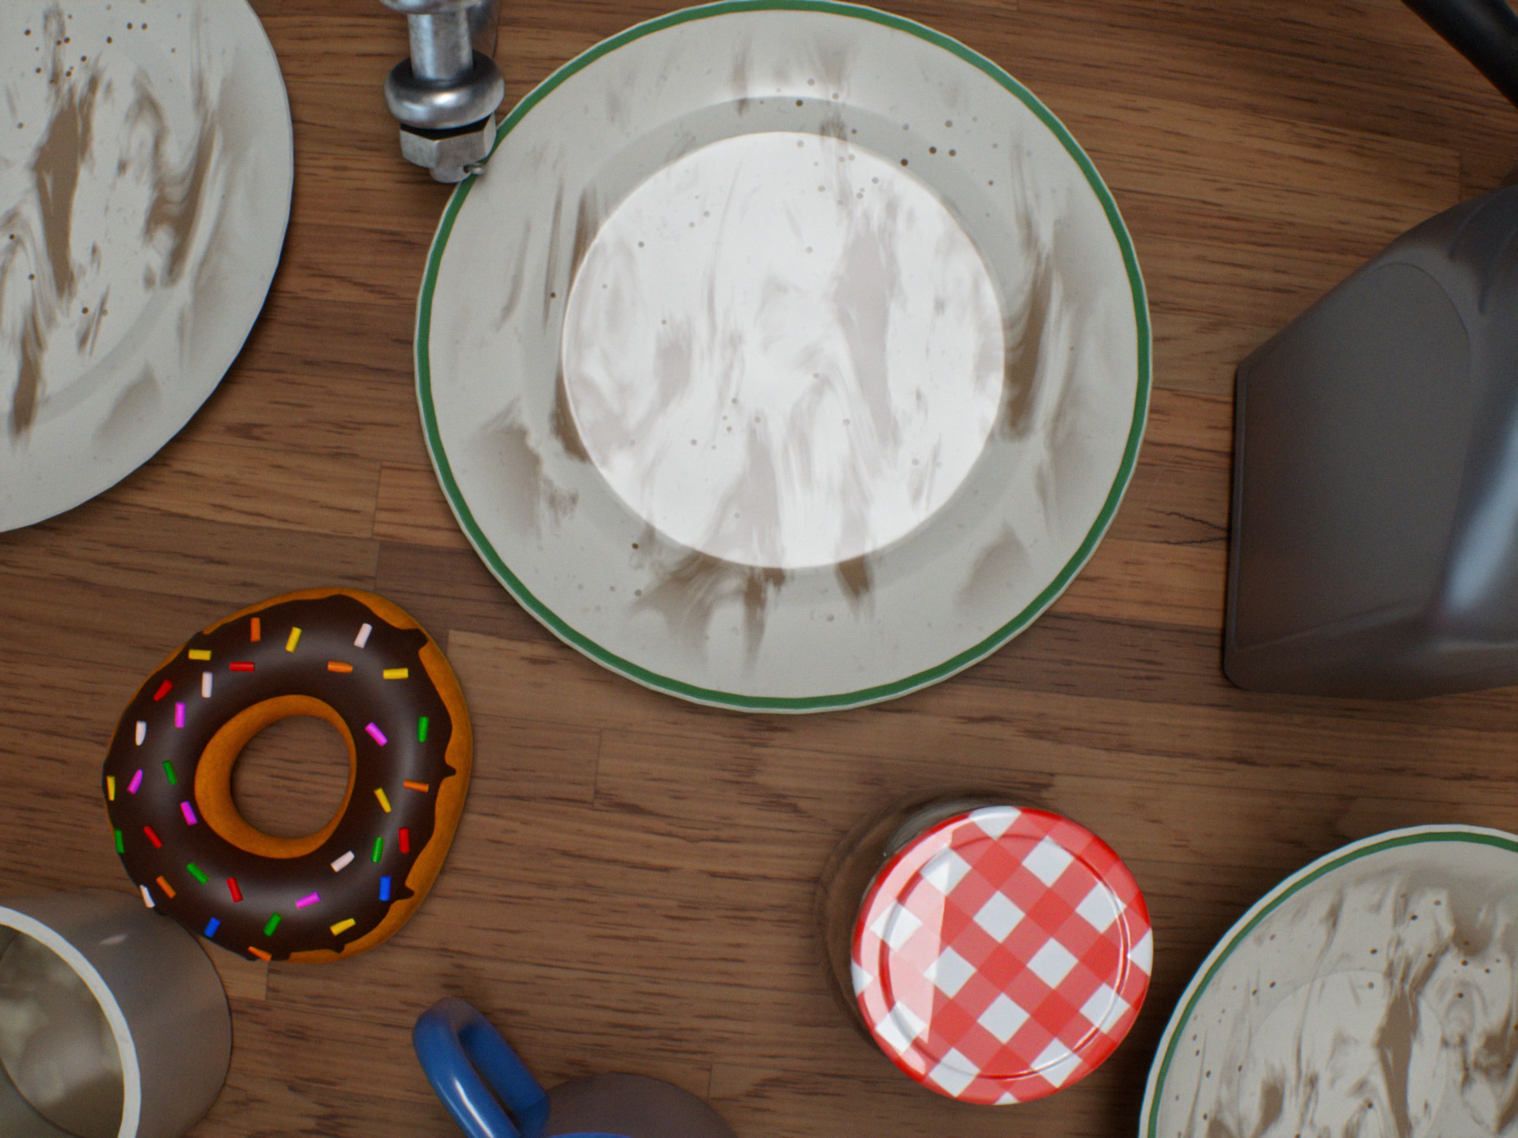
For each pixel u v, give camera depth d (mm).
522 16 503
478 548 463
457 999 425
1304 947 450
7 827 472
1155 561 481
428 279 473
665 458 480
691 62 486
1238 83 500
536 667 478
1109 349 474
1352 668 384
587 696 477
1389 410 357
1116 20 503
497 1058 436
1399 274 354
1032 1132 460
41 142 494
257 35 485
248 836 445
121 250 489
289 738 475
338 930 432
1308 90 500
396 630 450
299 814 472
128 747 439
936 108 485
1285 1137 453
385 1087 462
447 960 467
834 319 485
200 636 450
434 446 466
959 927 371
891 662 462
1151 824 471
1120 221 475
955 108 484
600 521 473
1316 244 493
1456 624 319
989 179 484
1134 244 493
